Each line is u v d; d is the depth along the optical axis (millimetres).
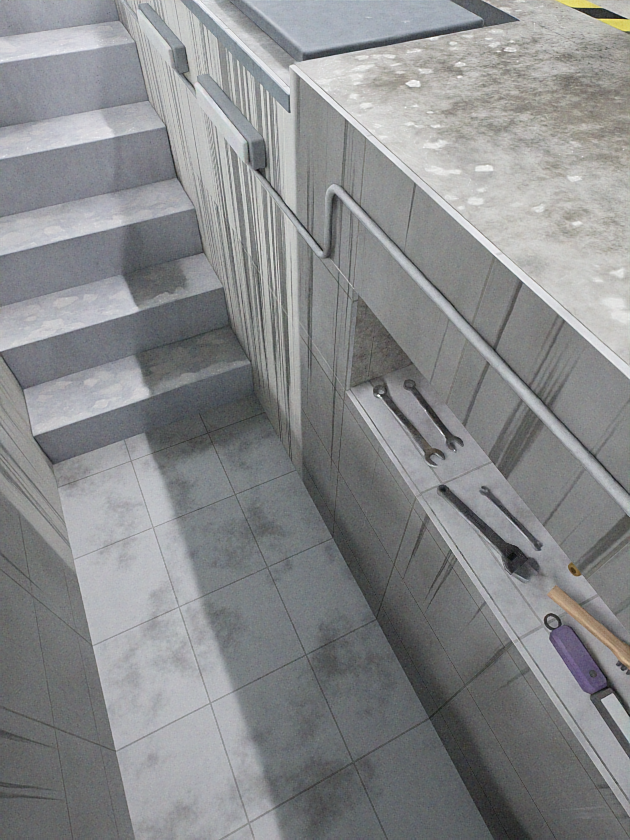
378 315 1031
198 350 2344
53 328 2112
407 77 982
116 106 2308
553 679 947
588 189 763
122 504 2121
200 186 2026
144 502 2127
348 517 1735
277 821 1530
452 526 1120
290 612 1876
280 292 1561
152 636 1825
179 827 1521
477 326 758
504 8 1198
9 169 2078
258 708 1699
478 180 776
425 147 831
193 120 1785
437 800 1563
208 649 1802
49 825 1039
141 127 2200
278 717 1684
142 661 1778
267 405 2304
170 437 2314
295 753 1628
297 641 1819
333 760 1618
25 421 2049
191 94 1698
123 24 2288
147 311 2194
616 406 582
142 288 2259
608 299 623
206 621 1856
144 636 1825
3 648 1125
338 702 1711
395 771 1603
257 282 1756
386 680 1750
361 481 1482
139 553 2001
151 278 2298
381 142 840
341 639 1824
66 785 1184
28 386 2210
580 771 931
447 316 786
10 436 1771
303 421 1836
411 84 963
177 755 1622
